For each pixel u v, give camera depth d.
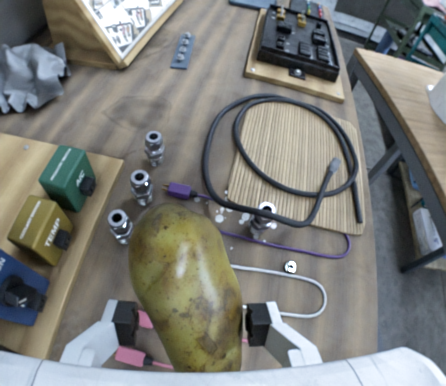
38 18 0.490
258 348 0.253
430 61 1.683
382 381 0.082
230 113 0.419
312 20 0.599
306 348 0.107
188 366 0.113
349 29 2.693
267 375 0.088
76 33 0.422
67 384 0.075
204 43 0.525
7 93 0.358
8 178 0.296
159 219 0.125
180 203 0.327
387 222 1.431
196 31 0.550
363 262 0.317
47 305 0.232
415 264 1.181
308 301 0.284
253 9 0.658
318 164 0.383
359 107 1.962
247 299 0.278
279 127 0.411
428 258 1.100
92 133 0.365
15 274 0.185
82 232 0.278
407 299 1.200
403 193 1.566
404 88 0.502
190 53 0.490
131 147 0.360
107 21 0.401
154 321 0.116
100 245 0.286
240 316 0.135
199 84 0.448
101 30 0.391
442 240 0.361
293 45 0.503
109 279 0.268
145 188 0.288
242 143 0.383
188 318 0.113
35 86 0.389
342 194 0.362
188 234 0.125
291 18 0.583
